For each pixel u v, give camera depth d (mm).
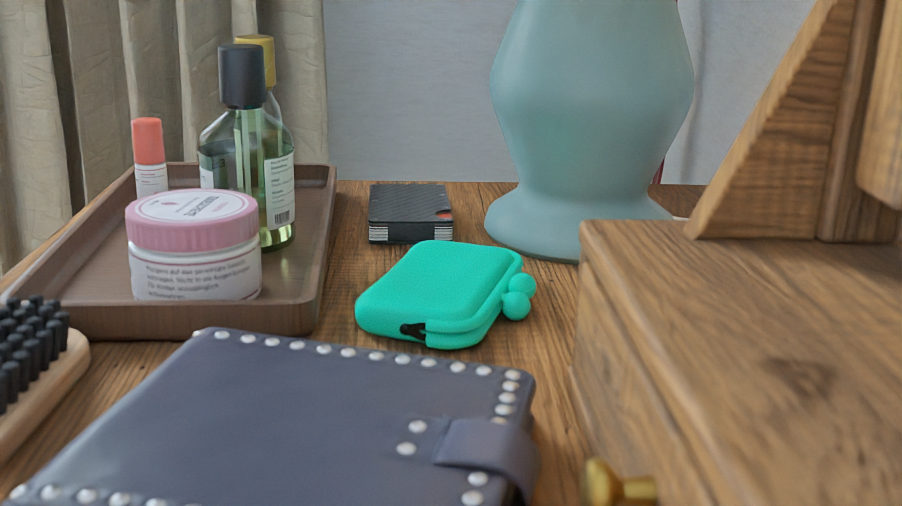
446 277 472
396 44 1230
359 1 1209
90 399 381
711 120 830
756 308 288
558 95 517
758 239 353
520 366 420
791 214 348
